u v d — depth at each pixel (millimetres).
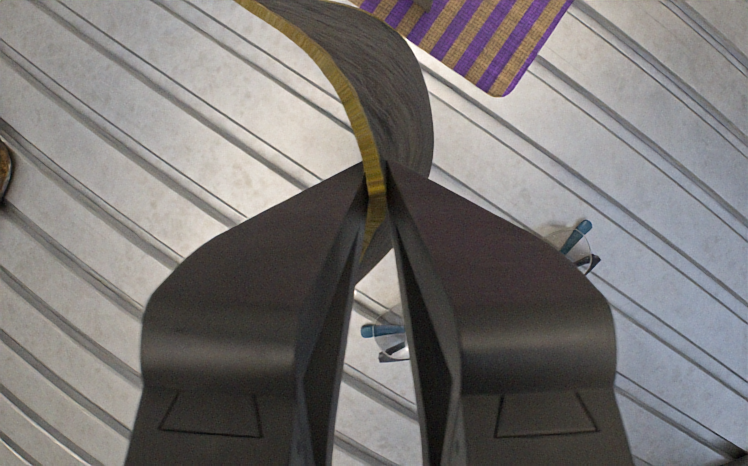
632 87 330
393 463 366
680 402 357
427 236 97
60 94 328
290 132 326
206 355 70
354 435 350
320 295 86
